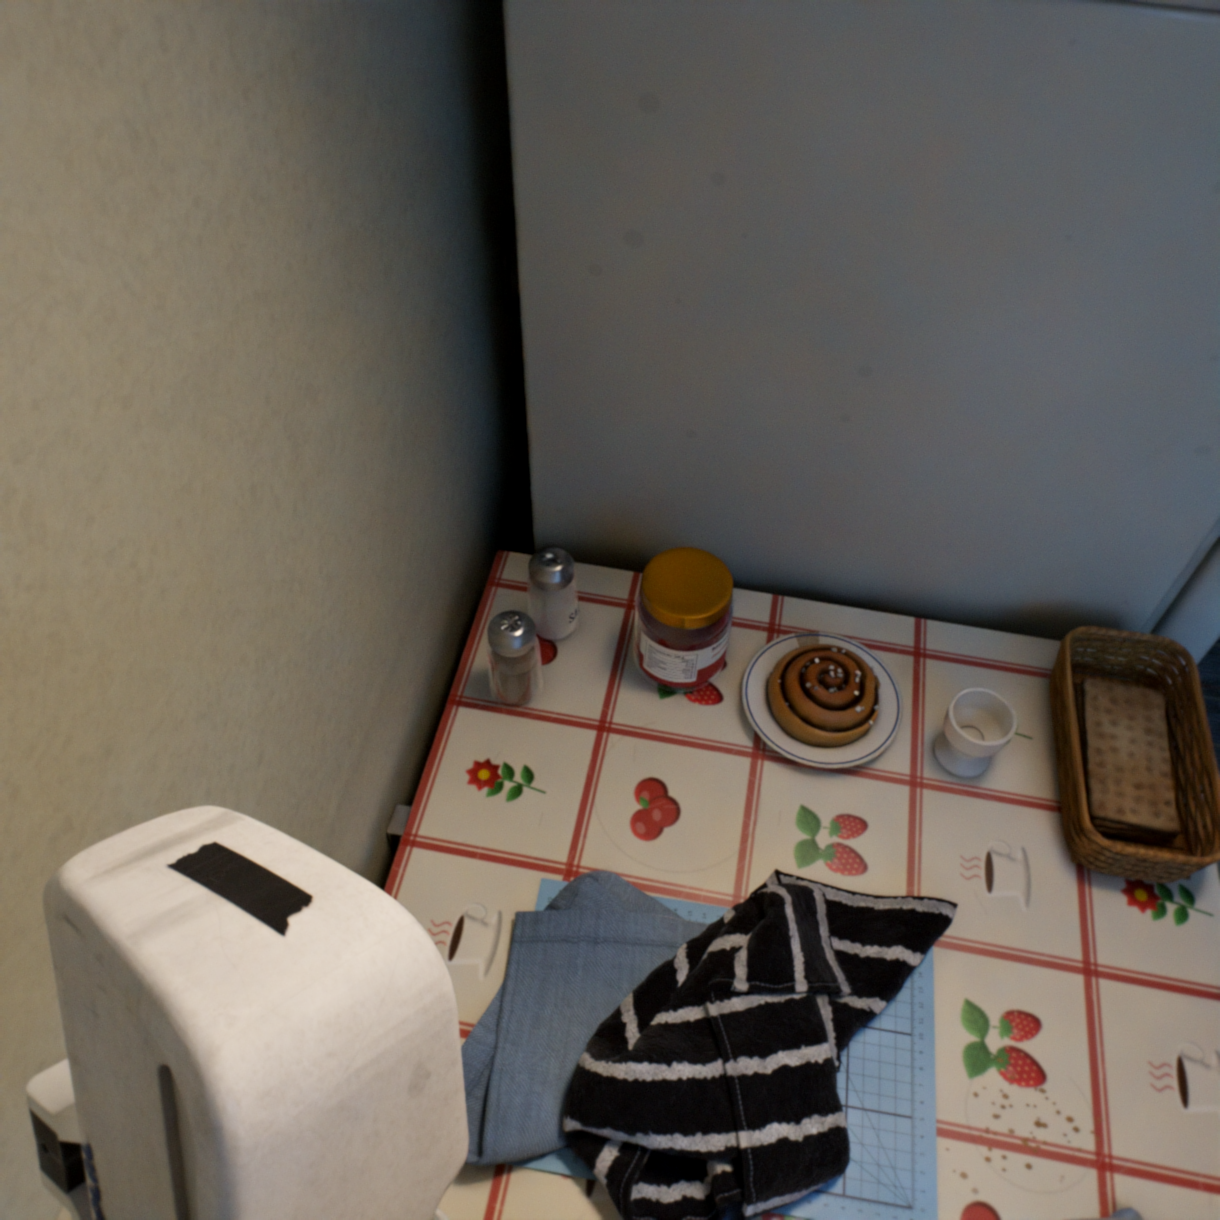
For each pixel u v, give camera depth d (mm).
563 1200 639
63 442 350
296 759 601
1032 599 889
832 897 750
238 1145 171
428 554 797
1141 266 641
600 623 891
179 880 203
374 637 703
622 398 800
